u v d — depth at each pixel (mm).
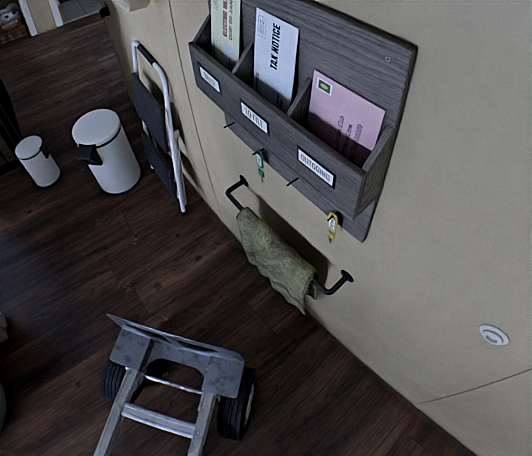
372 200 525
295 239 926
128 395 711
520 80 313
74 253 1306
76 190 1626
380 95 446
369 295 731
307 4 490
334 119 520
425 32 382
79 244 1352
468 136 383
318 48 506
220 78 658
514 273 386
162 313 1138
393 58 408
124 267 1294
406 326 661
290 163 572
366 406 862
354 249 691
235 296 1242
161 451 692
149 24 1201
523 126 325
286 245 835
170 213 1584
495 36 320
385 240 590
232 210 1321
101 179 1568
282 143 565
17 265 1182
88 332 1007
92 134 1467
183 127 1366
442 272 500
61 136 1964
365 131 479
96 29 3254
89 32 3197
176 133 1368
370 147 479
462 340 523
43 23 3149
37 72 2561
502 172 360
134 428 740
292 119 533
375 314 752
